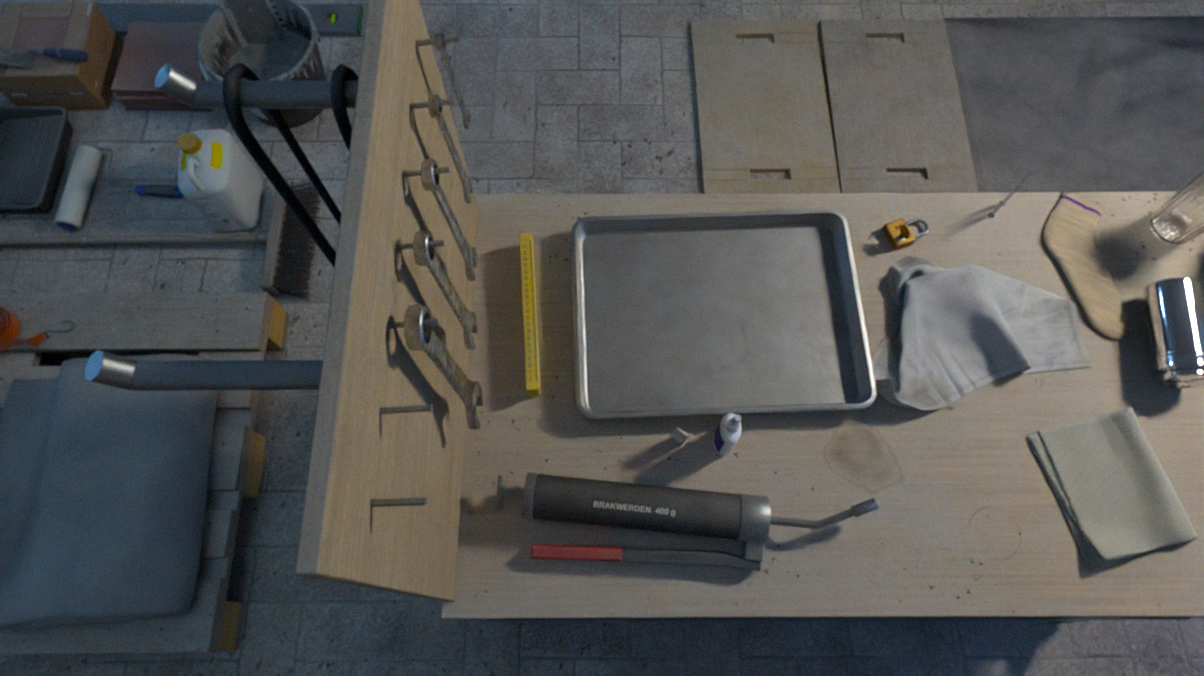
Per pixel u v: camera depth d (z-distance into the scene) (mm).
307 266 2055
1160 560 986
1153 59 2296
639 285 1114
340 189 2138
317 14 2329
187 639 1596
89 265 2054
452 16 2352
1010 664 1718
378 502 609
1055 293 1116
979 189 2143
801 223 1145
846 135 2181
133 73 2171
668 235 1142
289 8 2099
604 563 982
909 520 1002
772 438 1039
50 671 1707
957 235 1148
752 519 946
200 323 1842
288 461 1871
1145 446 1017
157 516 1566
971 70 2281
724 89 2235
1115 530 991
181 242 2037
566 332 1092
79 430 1620
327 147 2186
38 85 2119
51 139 2127
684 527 953
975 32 2330
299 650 1723
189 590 1579
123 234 2087
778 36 2303
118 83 2158
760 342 1083
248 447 1770
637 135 2204
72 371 1665
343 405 547
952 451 1034
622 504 953
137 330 1835
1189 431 1045
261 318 1847
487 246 1140
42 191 2058
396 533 688
